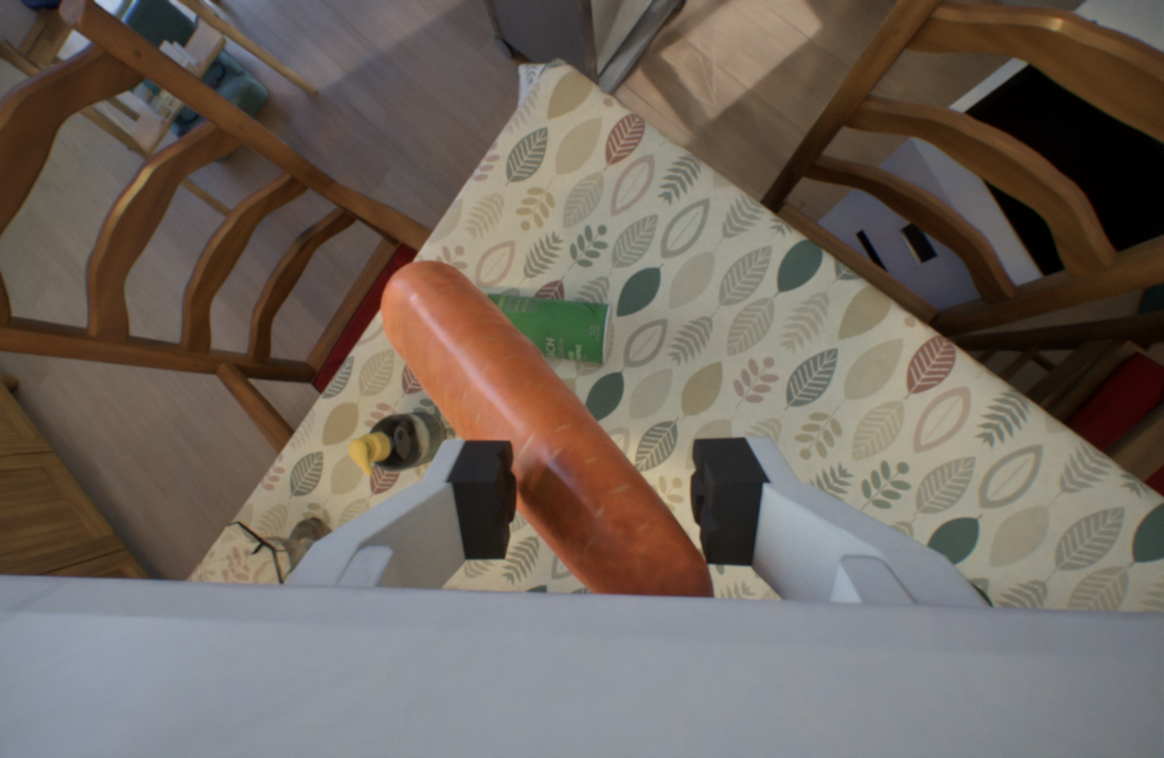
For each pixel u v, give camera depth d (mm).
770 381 529
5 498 1400
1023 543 478
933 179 801
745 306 535
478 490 84
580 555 87
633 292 561
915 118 542
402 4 1491
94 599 53
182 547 1597
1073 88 425
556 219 581
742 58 1286
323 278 1519
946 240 653
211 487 1581
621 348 562
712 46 1302
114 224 585
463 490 84
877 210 968
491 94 1424
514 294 589
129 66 497
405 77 1482
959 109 735
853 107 564
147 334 1649
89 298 609
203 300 734
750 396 532
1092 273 531
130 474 1647
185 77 538
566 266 577
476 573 589
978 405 487
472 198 601
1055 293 573
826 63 1244
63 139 1747
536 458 101
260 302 831
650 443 552
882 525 65
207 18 1242
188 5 1201
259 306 832
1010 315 648
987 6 424
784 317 526
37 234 1759
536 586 574
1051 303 588
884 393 505
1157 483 697
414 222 763
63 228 1736
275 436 801
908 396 500
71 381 1709
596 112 573
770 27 1274
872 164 1216
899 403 502
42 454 1576
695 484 95
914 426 499
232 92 1493
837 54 1240
